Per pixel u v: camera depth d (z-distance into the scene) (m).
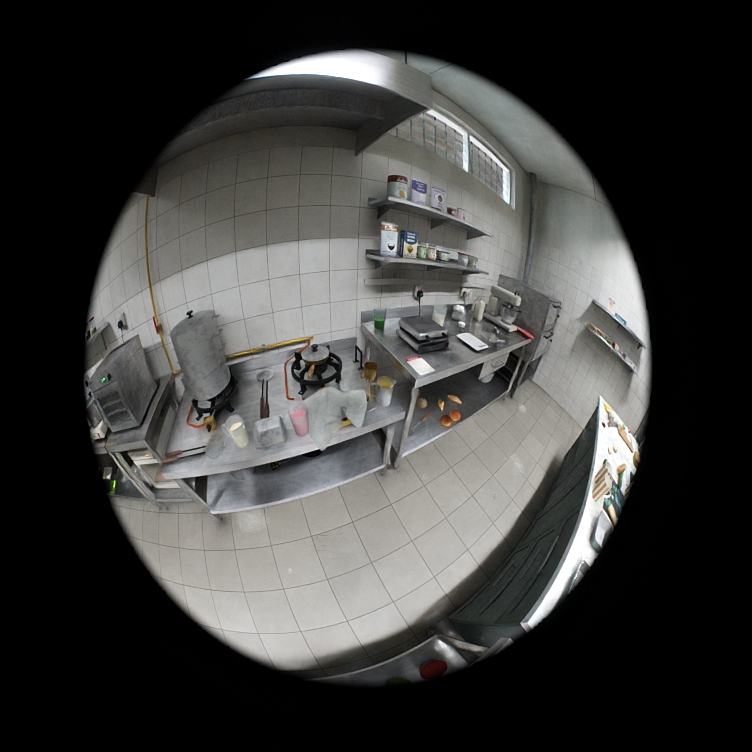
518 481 1.239
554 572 0.178
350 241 1.149
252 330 1.134
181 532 0.648
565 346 1.818
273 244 0.949
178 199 0.456
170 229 0.524
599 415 0.658
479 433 1.724
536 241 1.833
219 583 0.504
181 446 0.660
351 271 1.258
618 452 0.353
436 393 1.882
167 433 0.782
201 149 0.349
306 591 0.676
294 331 1.282
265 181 0.718
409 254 1.198
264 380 1.141
